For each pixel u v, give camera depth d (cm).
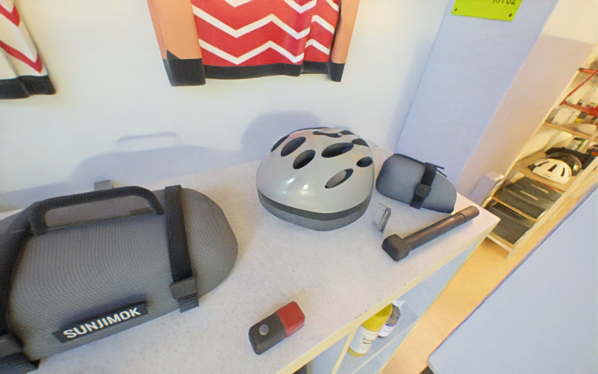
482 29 71.0
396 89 86.1
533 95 82.1
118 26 40.5
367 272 36.0
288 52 56.3
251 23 48.0
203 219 32.0
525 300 53.2
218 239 31.3
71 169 47.7
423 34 78.8
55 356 24.1
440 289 61.6
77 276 23.9
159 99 49.3
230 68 50.0
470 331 65.9
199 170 62.3
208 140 59.4
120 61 43.0
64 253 24.9
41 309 22.1
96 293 24.0
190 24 41.6
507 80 68.7
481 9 69.8
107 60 42.1
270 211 40.6
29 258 23.8
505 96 70.4
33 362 23.4
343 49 60.2
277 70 58.2
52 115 42.1
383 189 50.7
